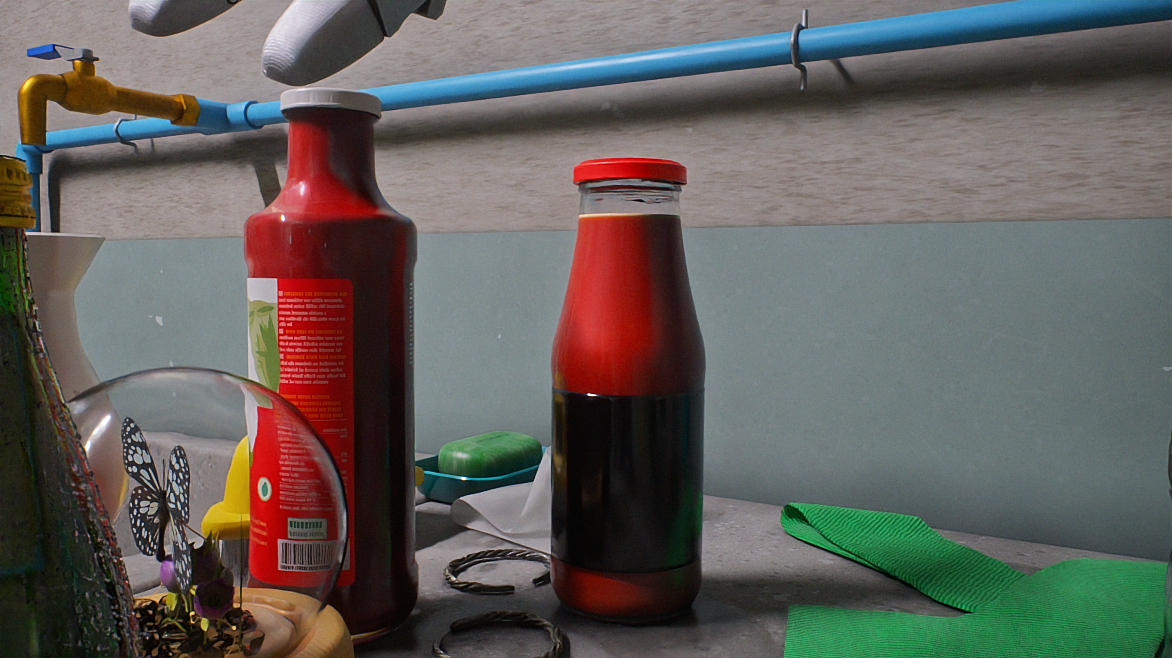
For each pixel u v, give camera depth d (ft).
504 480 2.117
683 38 2.302
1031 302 1.908
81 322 3.744
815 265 2.143
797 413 2.182
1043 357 1.901
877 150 2.067
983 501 1.975
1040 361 1.905
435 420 2.775
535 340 2.569
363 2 0.845
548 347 2.547
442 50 2.708
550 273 2.532
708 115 2.277
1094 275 1.846
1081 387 1.867
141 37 3.465
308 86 3.009
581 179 1.436
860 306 2.093
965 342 1.979
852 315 2.103
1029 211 1.911
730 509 2.141
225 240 3.248
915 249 2.024
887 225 2.053
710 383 2.296
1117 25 1.733
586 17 2.447
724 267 2.262
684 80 2.306
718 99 2.261
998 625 1.406
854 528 1.866
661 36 2.334
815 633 1.370
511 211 2.604
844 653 1.298
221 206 3.266
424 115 2.756
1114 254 1.826
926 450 2.032
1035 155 1.901
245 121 2.983
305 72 0.824
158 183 3.451
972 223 1.961
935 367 2.014
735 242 2.244
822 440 2.153
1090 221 1.845
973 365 1.973
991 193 1.948
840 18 2.097
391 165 2.834
